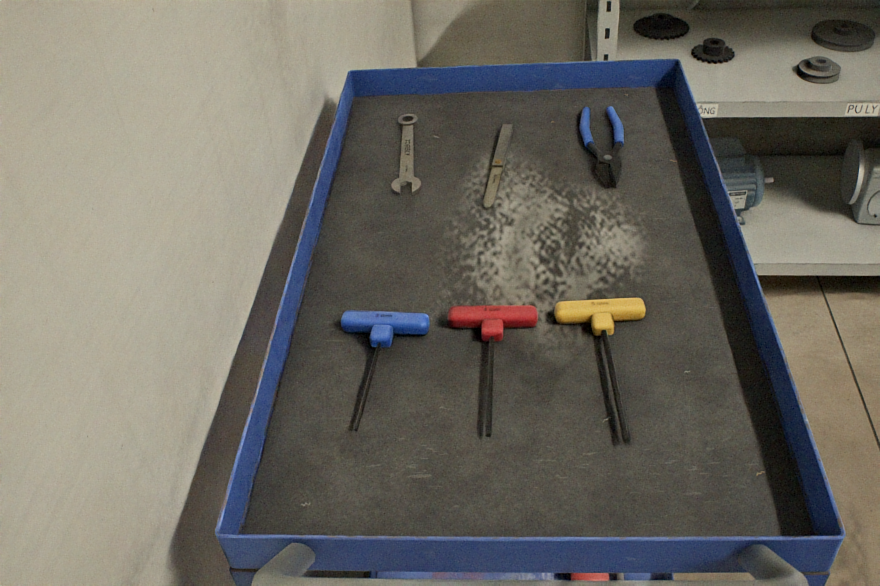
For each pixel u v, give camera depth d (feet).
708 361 2.447
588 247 2.879
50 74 1.649
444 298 2.731
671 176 3.166
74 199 1.747
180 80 2.271
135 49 2.007
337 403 2.421
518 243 2.914
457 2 6.409
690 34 5.890
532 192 3.145
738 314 2.585
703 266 2.766
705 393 2.357
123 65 1.949
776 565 1.693
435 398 2.411
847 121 6.766
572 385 2.413
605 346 2.472
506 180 3.216
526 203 3.095
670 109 3.538
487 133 3.484
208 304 2.489
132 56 1.993
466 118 3.588
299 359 2.565
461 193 3.170
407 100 3.741
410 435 2.315
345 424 2.360
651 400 2.351
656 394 2.366
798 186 6.620
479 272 2.817
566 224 2.984
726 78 5.378
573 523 2.072
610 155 3.235
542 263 2.825
